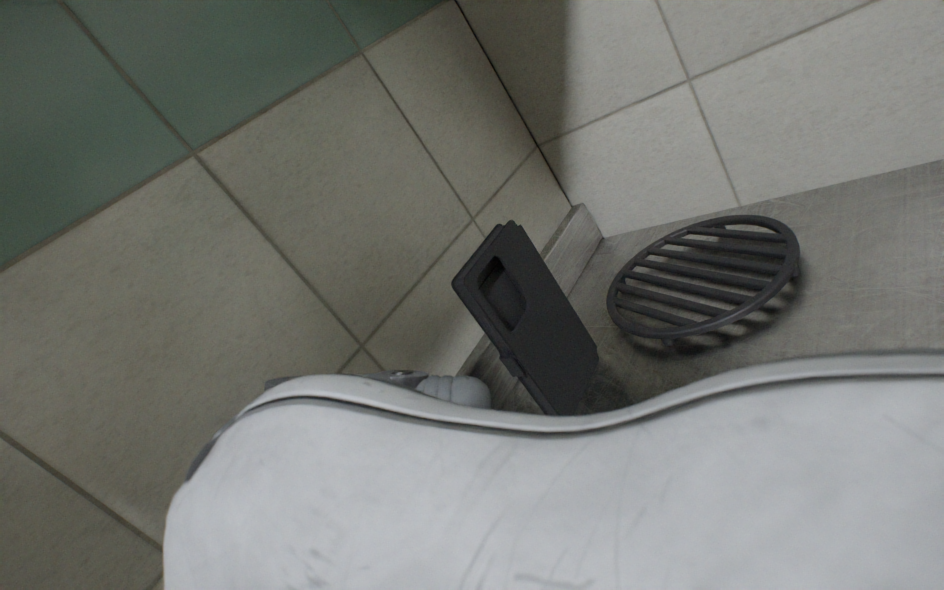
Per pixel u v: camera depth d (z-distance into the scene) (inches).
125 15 13.94
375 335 18.20
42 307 12.01
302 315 16.40
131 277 13.31
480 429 1.99
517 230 17.08
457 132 22.25
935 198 16.38
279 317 15.88
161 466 13.27
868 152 18.99
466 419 2.09
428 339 19.81
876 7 16.23
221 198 15.10
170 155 14.29
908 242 15.61
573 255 25.27
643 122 22.53
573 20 21.15
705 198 23.44
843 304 15.16
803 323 15.44
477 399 5.01
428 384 5.09
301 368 16.17
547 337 17.47
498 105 24.38
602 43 21.17
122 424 12.81
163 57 14.47
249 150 15.84
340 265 17.55
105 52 13.54
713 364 16.16
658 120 22.14
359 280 18.00
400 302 19.16
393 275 19.03
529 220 24.98
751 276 18.39
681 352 17.37
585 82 22.65
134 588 12.58
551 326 17.70
